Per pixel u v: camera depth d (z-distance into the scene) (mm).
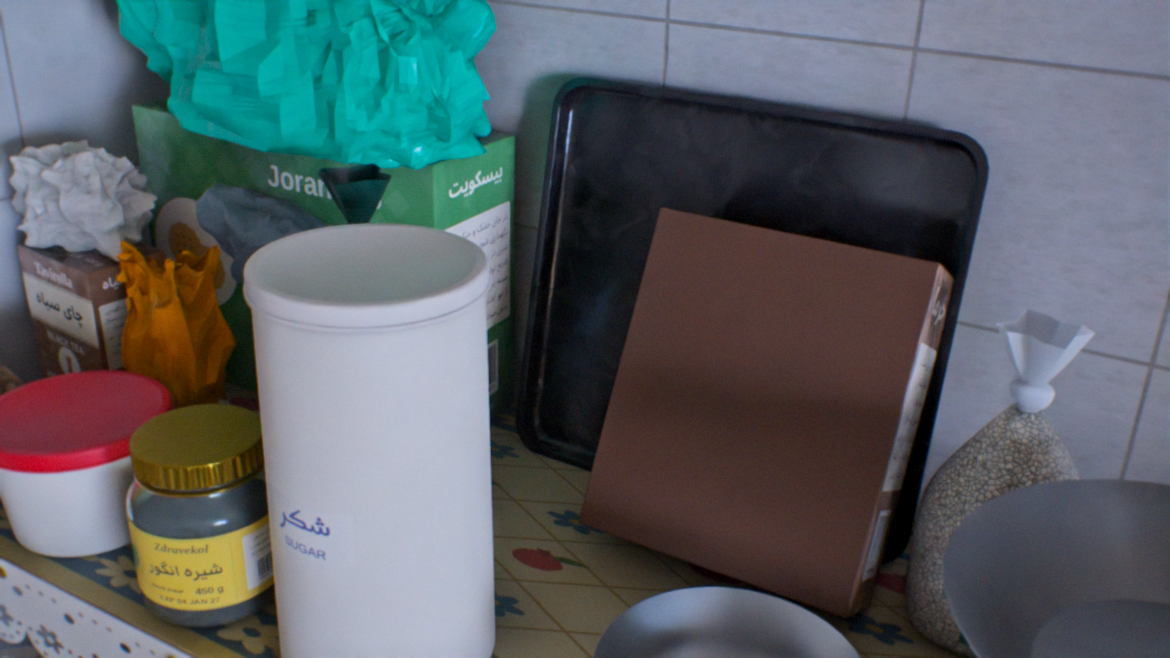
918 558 626
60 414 696
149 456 600
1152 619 498
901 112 671
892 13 654
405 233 573
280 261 531
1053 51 617
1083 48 609
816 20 678
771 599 587
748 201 728
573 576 688
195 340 738
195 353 741
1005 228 664
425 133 696
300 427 512
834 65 682
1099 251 641
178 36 789
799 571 626
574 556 707
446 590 559
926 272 613
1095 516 525
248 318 872
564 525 738
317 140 727
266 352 511
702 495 656
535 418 836
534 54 789
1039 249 658
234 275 762
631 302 782
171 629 631
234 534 612
